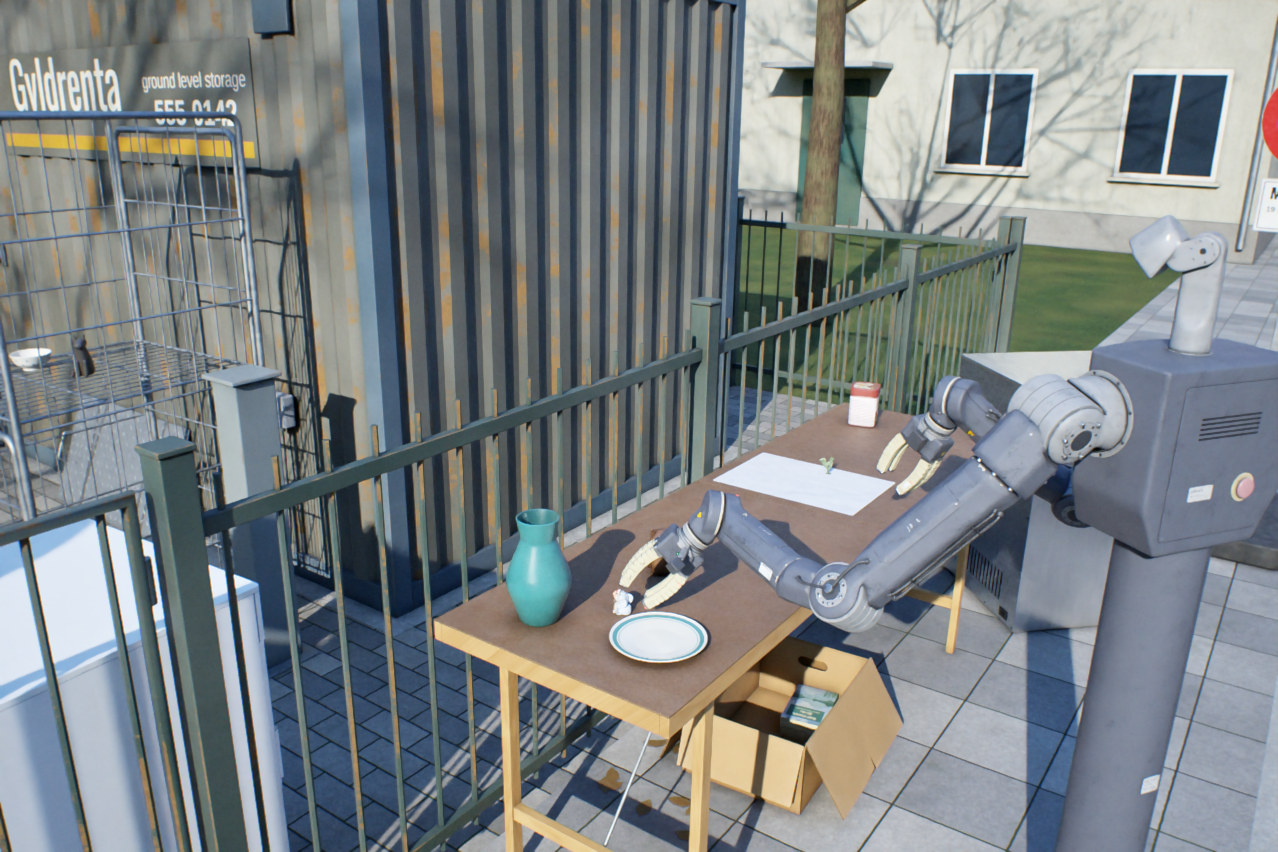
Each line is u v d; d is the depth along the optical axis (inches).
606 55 152.58
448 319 135.42
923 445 80.43
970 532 61.37
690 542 75.69
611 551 91.17
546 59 141.83
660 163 169.92
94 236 161.27
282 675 123.39
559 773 106.04
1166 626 63.82
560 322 154.94
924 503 62.42
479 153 134.41
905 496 105.33
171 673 69.96
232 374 114.94
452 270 133.87
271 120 128.42
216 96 132.55
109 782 67.08
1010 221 206.36
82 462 174.13
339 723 113.96
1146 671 65.03
